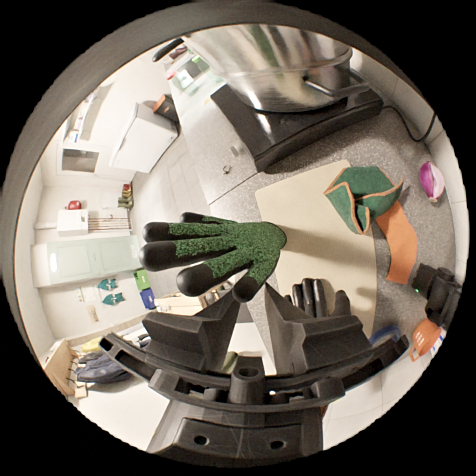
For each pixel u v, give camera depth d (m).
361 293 0.179
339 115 0.132
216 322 0.058
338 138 0.184
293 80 0.094
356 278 0.187
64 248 1.209
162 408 0.191
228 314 0.075
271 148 0.203
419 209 0.098
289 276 0.258
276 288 0.275
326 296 0.218
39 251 0.697
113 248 2.116
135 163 1.842
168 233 0.098
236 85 0.141
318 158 0.214
